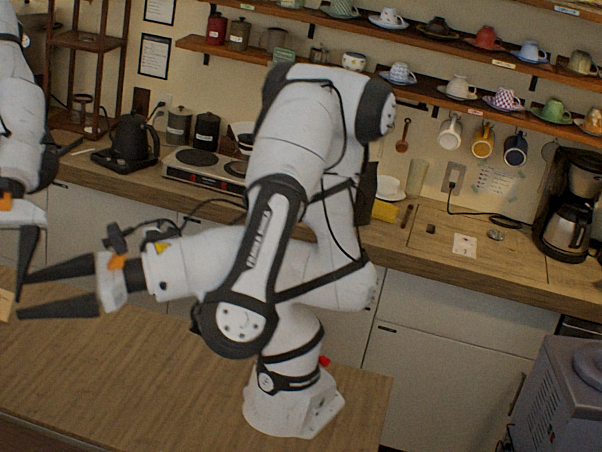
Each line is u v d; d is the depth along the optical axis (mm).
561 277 2352
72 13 2849
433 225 2562
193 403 1511
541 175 2629
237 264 996
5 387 1447
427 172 2736
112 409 1451
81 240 2651
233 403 1532
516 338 2366
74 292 1797
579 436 1707
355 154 1296
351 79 1186
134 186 2487
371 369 2547
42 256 2726
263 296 988
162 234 1078
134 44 2835
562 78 2335
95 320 1710
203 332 981
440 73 2587
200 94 2845
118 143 2555
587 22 2389
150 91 2891
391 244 2371
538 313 2314
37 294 1761
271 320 982
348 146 1277
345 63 2558
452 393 2504
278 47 2526
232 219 2440
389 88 1188
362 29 2445
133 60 2861
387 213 2545
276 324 997
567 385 1748
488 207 2726
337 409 1554
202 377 1592
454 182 2717
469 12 2481
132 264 1060
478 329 2388
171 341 1689
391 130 2711
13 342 1581
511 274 2316
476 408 2503
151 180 2515
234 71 2776
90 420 1411
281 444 1444
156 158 2626
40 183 1237
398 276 2389
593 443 1713
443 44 2397
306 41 2665
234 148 2792
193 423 1457
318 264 1327
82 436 1370
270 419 1456
